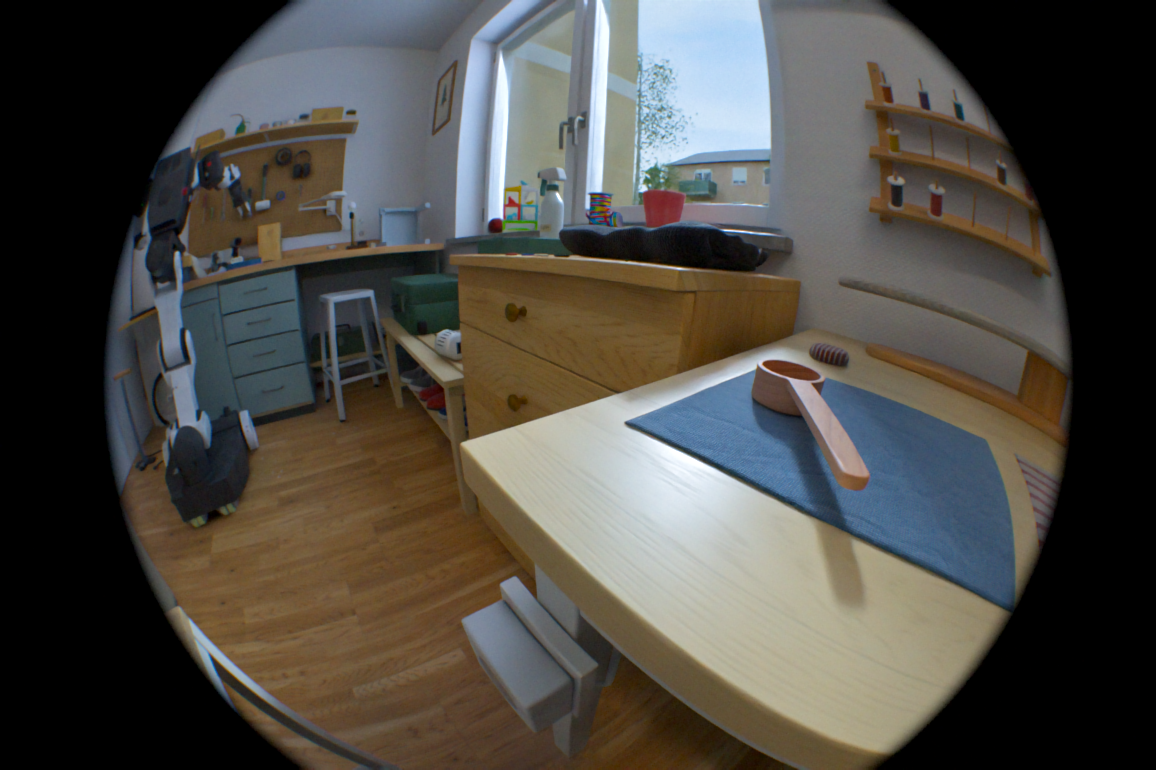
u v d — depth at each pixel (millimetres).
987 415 212
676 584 95
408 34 1357
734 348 434
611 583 96
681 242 375
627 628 89
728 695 61
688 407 216
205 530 670
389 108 1710
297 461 1205
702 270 336
